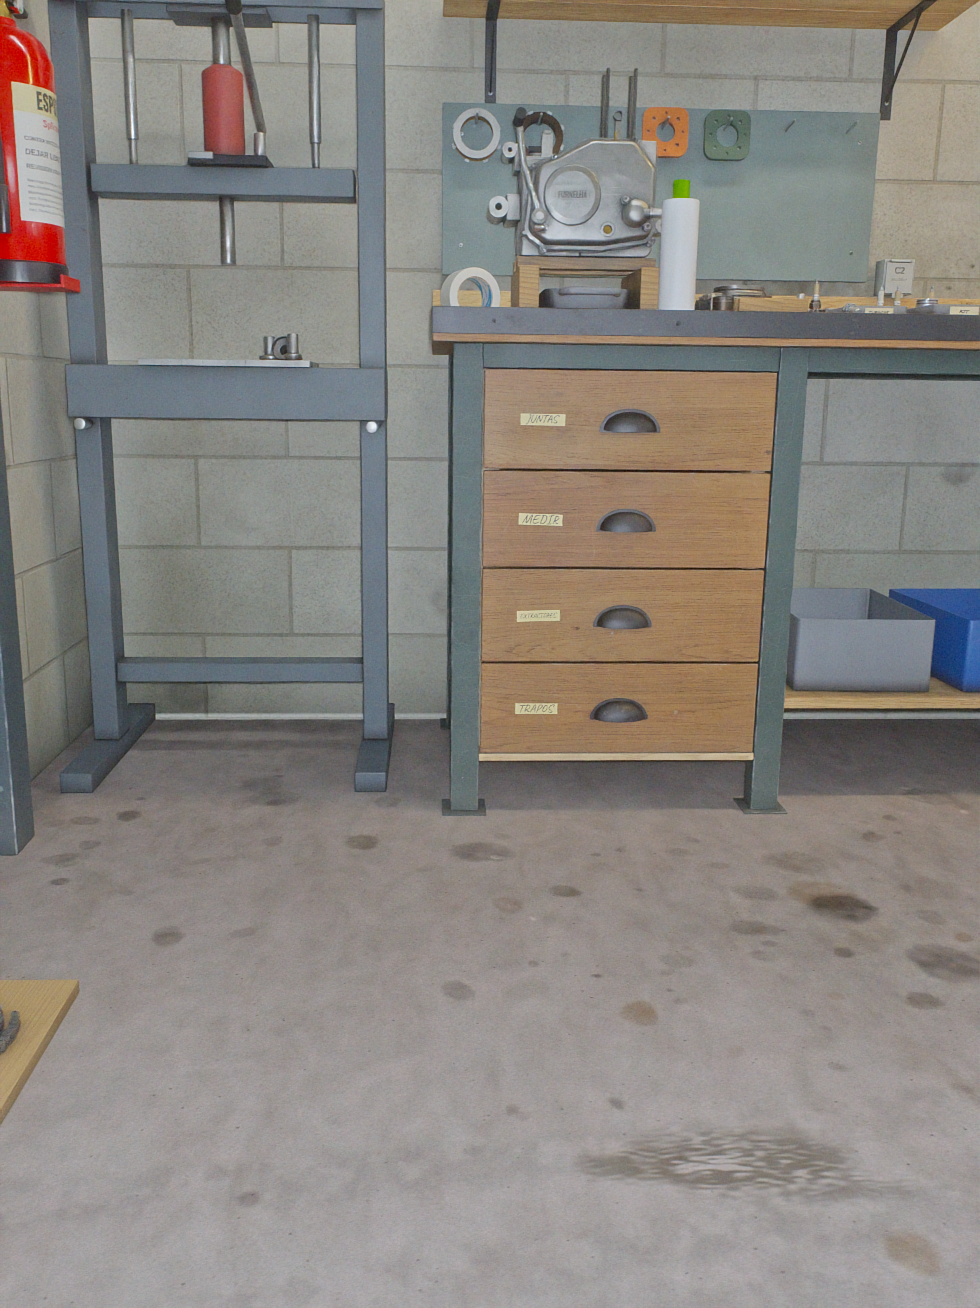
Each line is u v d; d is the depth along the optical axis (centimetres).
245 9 203.9
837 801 213.2
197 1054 129.0
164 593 255.0
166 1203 105.2
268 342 225.1
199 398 214.8
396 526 254.2
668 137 236.4
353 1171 109.8
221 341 243.9
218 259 240.3
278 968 148.5
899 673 213.2
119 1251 99.2
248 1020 136.1
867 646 212.0
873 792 218.3
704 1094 122.7
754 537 196.5
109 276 240.1
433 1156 112.2
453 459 191.3
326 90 234.2
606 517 194.3
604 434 191.5
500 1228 102.6
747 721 203.6
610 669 200.4
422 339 245.7
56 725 232.5
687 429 192.0
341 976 146.7
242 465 249.7
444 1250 99.8
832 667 212.8
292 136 235.8
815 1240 101.6
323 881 175.3
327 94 234.4
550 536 194.8
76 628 245.4
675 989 144.5
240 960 150.5
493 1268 97.8
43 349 224.2
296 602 256.8
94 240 214.3
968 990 145.1
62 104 206.0
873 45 237.2
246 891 171.4
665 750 204.1
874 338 185.9
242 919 162.2
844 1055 130.4
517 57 234.5
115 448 247.7
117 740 231.7
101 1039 131.7
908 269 242.0
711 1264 98.6
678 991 144.0
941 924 163.4
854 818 204.6
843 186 240.1
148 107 233.4
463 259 239.7
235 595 255.8
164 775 222.9
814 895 172.5
